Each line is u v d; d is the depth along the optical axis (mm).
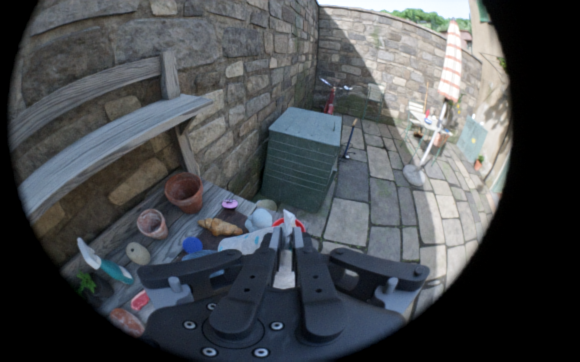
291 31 1540
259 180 1588
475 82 1035
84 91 213
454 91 776
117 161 364
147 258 280
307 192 1289
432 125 1431
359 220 1158
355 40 2733
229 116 911
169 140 566
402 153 2012
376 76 2797
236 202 547
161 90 464
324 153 1096
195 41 562
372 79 2880
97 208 269
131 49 340
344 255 53
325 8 2716
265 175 1445
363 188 1529
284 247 93
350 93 3259
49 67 105
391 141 2379
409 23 1853
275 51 1262
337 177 1753
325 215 1291
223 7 631
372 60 2718
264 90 1260
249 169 1310
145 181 469
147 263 273
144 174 463
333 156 1064
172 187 519
